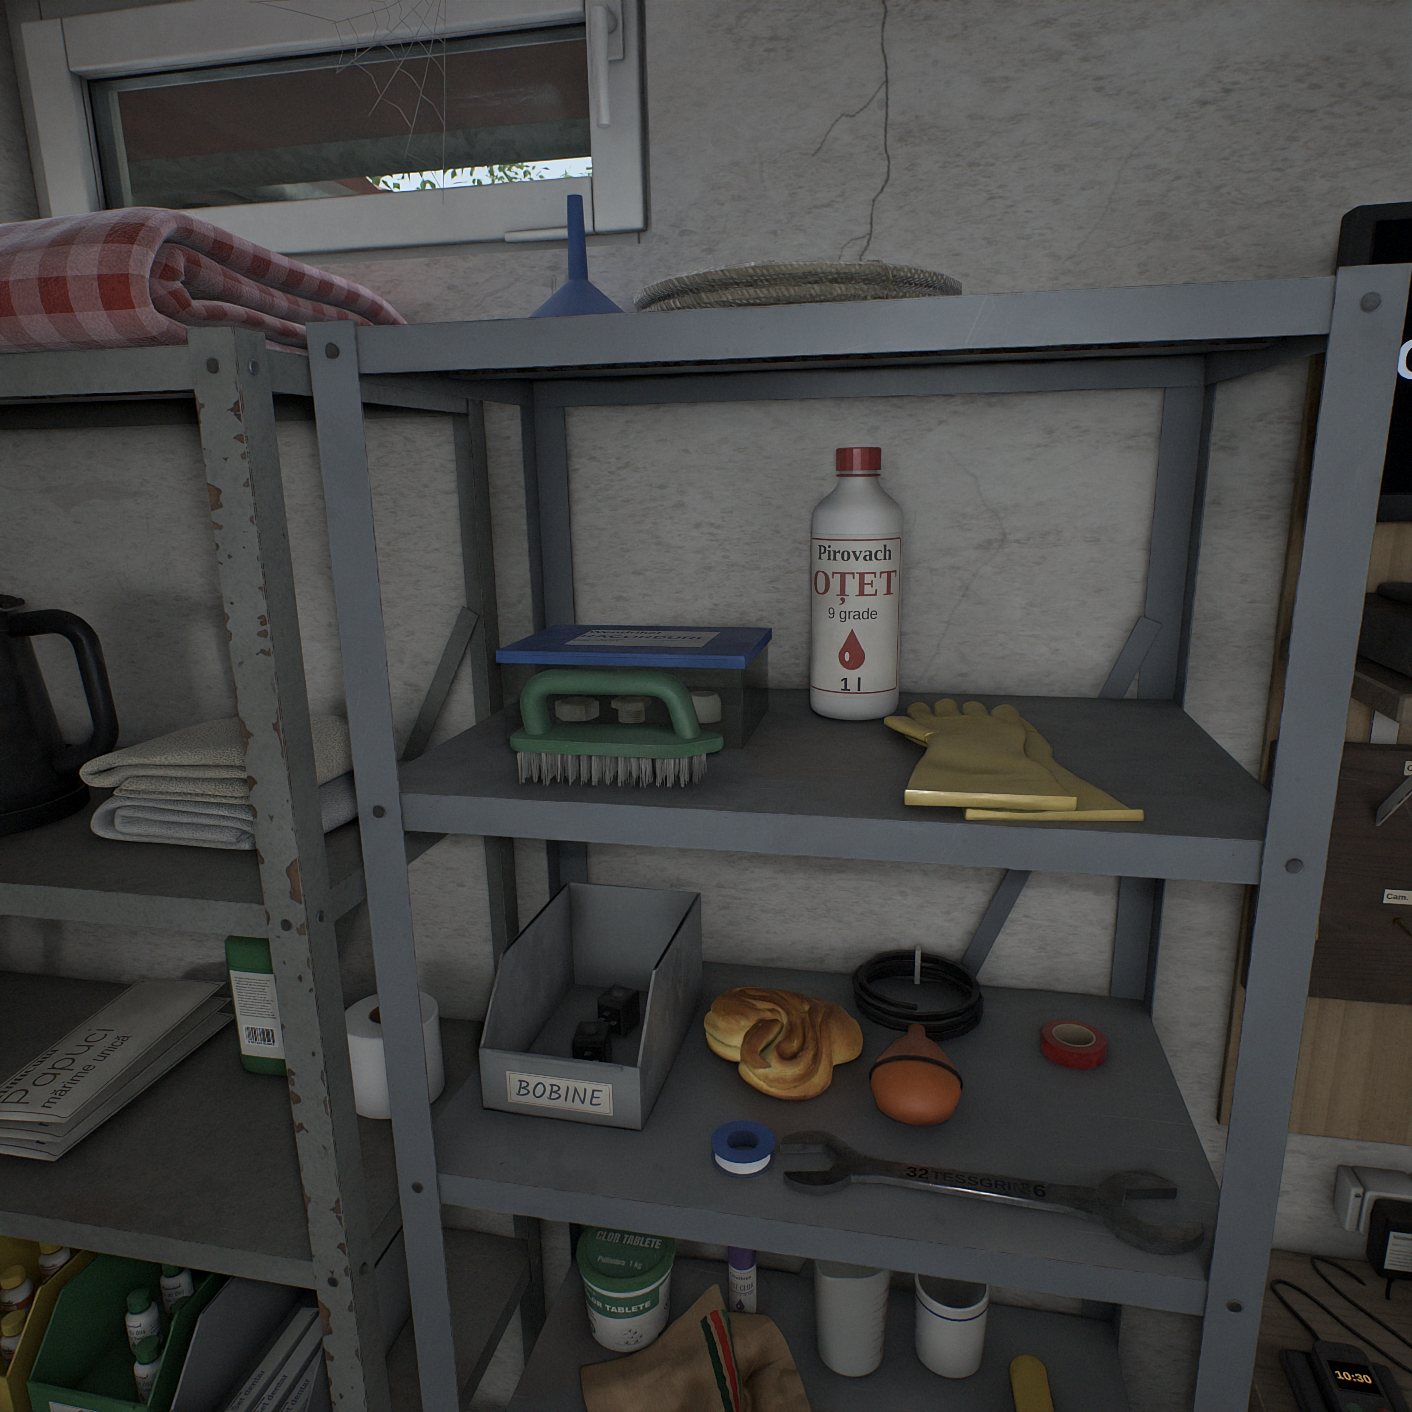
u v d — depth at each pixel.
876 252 0.951
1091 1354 1.126
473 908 1.225
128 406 1.147
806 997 0.994
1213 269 0.896
